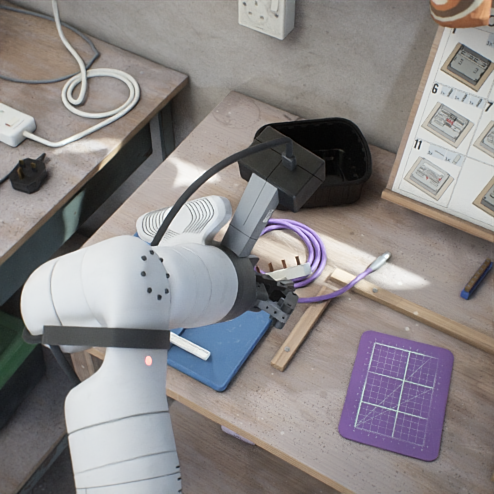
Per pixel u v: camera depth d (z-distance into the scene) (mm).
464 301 1299
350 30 1389
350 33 1393
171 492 574
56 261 617
